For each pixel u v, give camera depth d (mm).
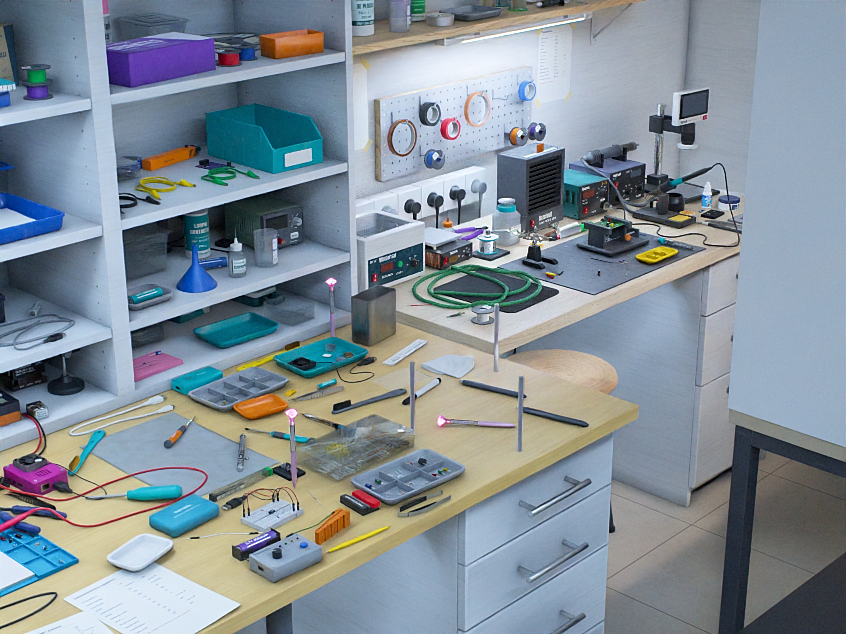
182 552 2110
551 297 3147
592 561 2678
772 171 2456
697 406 3667
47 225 2424
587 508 2618
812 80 2357
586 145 4108
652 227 3639
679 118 3791
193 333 2892
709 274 3533
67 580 2037
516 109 3797
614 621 3270
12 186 2661
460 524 2358
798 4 2339
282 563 2028
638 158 4323
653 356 3723
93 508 2240
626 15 4095
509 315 3042
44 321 2570
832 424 2505
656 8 4197
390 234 3165
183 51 2558
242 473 2347
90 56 2372
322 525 2137
